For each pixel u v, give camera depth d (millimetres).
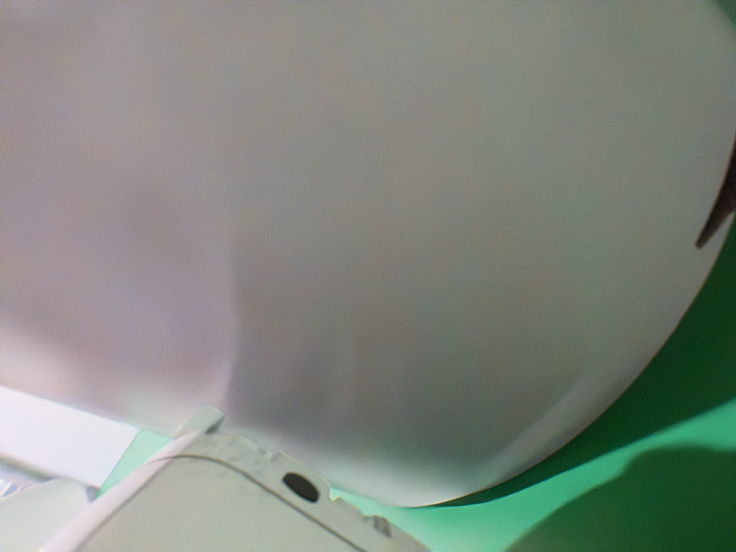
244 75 81
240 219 90
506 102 95
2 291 94
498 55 93
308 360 108
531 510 138
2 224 85
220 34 78
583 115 102
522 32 95
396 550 73
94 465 981
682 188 115
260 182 88
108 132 80
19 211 84
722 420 109
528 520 137
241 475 63
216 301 98
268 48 80
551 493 135
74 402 130
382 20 85
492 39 92
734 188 118
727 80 126
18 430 932
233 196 88
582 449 134
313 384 113
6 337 104
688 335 125
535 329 113
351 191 91
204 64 79
